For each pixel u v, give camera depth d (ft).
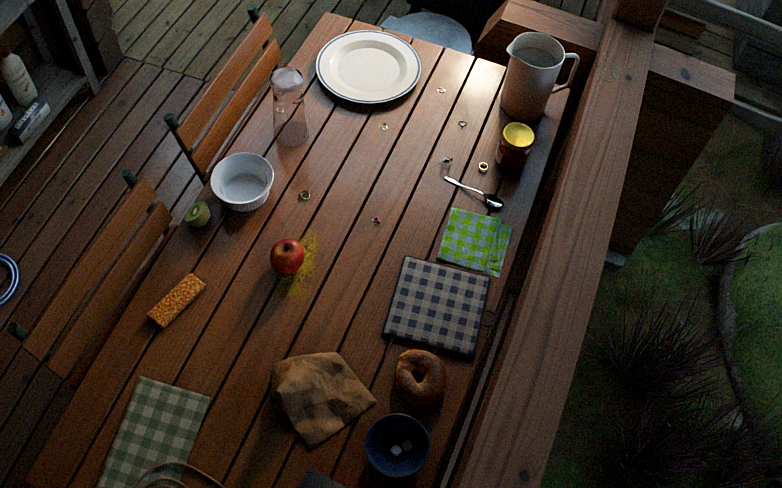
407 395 3.828
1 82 7.362
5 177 7.012
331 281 4.265
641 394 6.584
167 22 8.816
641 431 5.911
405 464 3.674
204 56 8.483
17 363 6.322
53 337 3.747
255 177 4.633
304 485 2.906
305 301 4.190
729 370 6.894
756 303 6.790
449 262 4.357
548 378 3.404
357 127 4.899
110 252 4.031
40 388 6.208
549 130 4.956
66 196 7.338
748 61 8.582
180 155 7.737
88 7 7.373
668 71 5.078
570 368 3.434
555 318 3.576
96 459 3.636
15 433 5.966
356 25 5.457
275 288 4.236
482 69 5.248
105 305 4.096
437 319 4.112
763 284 6.839
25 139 7.206
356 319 4.141
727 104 4.990
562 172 4.396
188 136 4.446
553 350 3.483
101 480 3.567
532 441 3.236
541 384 3.387
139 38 8.650
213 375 3.926
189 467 3.628
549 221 3.973
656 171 5.952
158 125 7.883
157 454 3.666
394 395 3.906
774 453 6.397
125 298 4.263
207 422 3.782
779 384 6.522
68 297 3.791
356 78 5.125
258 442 3.738
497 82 5.183
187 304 4.123
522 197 4.638
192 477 3.619
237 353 4.011
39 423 6.037
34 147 7.682
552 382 3.394
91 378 3.879
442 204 4.585
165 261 4.296
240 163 4.568
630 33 4.764
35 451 5.891
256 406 3.843
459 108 5.028
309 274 4.285
